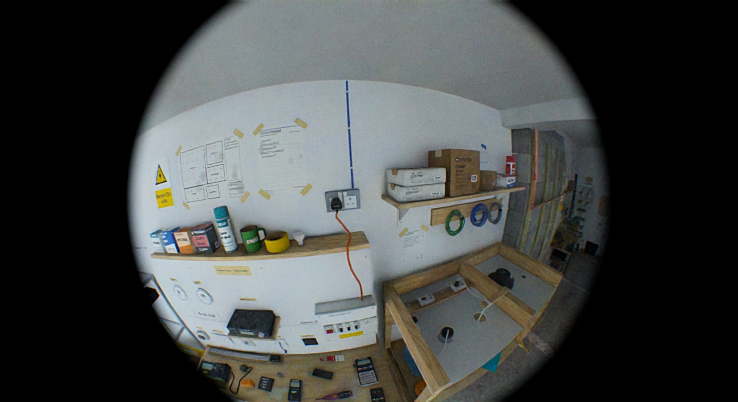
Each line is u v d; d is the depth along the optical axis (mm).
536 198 921
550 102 464
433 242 880
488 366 566
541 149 841
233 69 323
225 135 508
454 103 738
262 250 558
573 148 1594
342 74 543
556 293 1244
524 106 643
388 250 813
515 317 447
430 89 690
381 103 653
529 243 1039
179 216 492
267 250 560
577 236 1263
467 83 569
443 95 713
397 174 598
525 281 652
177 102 313
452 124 760
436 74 535
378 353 715
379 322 932
